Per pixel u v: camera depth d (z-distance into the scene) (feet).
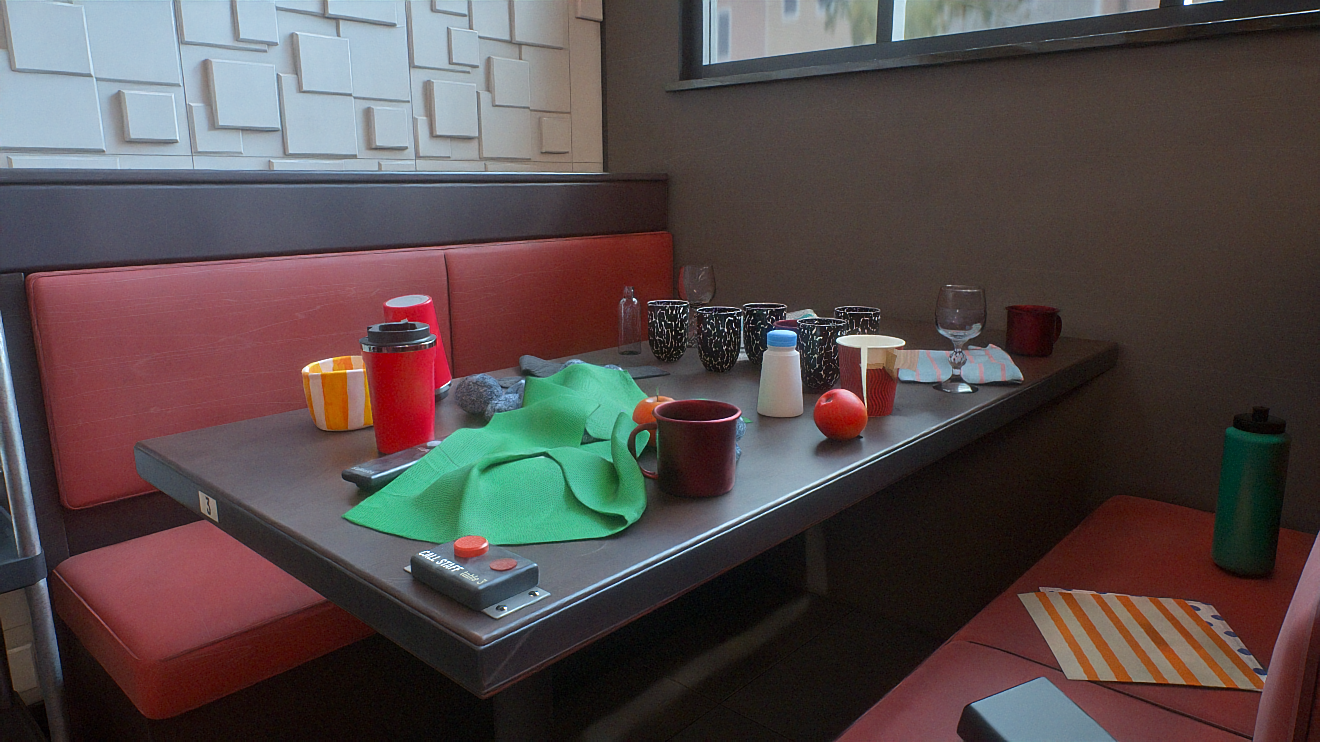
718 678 6.083
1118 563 4.406
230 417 5.029
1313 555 1.096
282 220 5.214
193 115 5.522
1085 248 5.450
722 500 2.746
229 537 4.795
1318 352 4.732
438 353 3.917
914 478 6.523
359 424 3.544
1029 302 5.738
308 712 4.467
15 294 4.271
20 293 4.285
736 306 7.408
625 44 7.782
